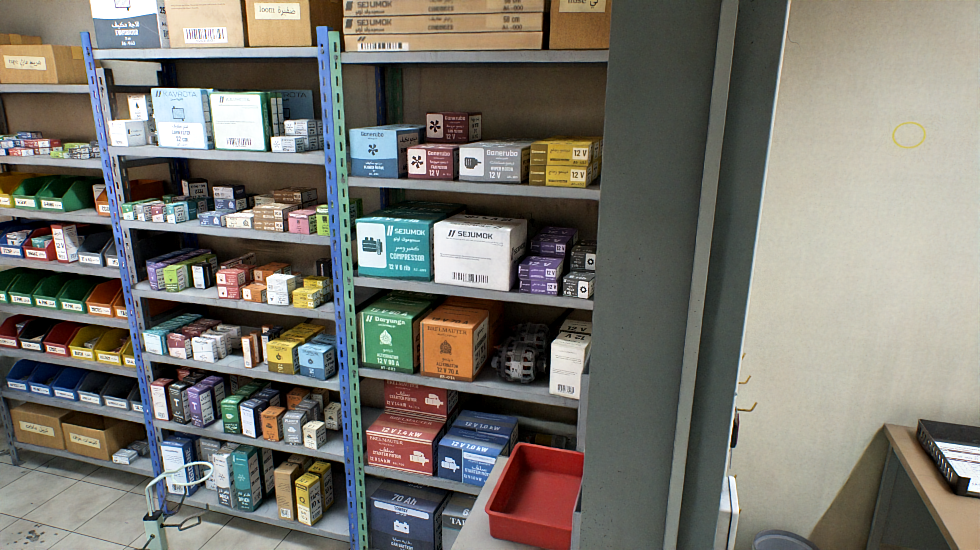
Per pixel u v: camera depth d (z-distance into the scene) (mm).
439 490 2454
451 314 2199
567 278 1933
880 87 1932
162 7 2158
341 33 2174
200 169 2746
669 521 728
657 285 671
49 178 2885
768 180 2096
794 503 2378
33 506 2893
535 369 2112
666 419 709
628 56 617
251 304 2362
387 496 2415
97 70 2391
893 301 2086
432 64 2307
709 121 599
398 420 2386
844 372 2194
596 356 713
